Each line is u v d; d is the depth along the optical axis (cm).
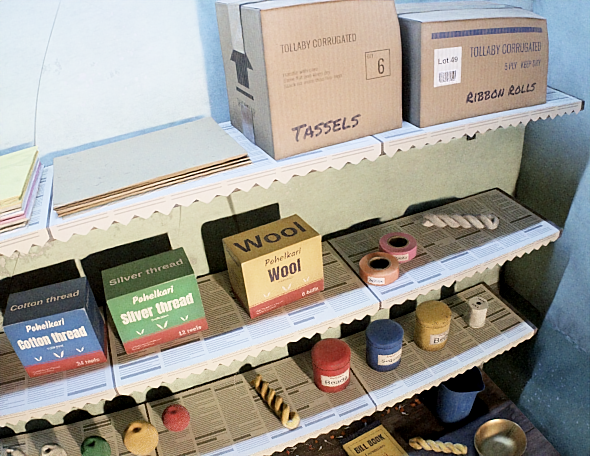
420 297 127.2
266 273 82.5
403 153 103.2
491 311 123.7
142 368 76.6
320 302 87.8
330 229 105.0
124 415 103.8
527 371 135.3
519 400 141.6
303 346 118.6
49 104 71.8
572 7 87.2
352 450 129.4
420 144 73.9
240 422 101.3
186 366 76.6
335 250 101.4
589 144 95.7
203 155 67.3
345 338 121.0
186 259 81.4
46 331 71.7
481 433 125.6
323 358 103.2
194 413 103.9
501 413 134.2
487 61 73.7
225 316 86.5
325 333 119.4
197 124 78.9
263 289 83.8
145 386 75.2
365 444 130.7
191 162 65.5
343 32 63.7
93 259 87.1
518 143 115.7
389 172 104.1
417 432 133.2
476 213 109.2
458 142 107.8
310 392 107.2
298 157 68.5
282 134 66.7
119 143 75.4
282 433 98.1
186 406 105.8
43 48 67.3
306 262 85.8
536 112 80.8
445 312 111.8
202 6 74.3
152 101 78.5
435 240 101.4
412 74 72.0
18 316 70.7
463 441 128.1
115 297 73.8
